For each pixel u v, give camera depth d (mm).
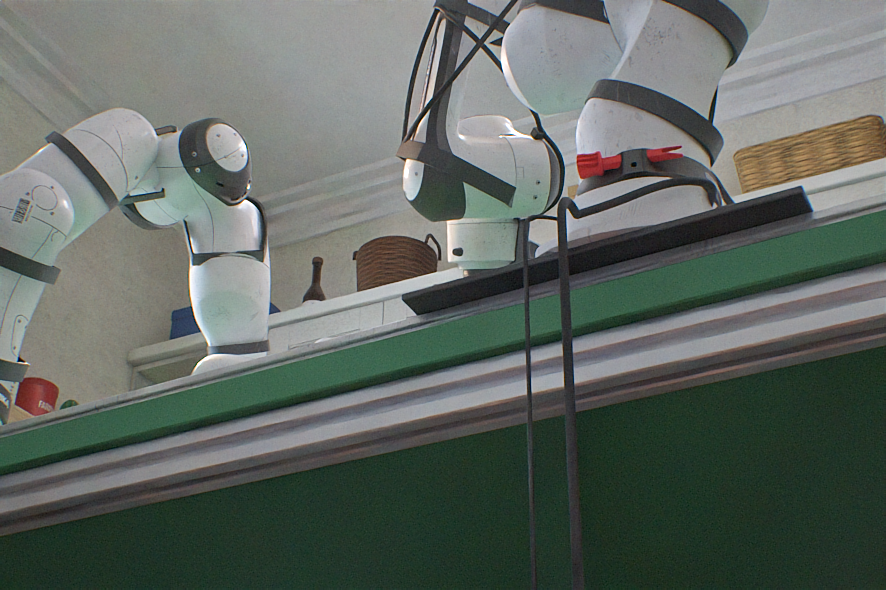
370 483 1064
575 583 670
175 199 1672
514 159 1418
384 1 3353
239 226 1699
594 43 1103
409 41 3481
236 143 1656
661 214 864
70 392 3455
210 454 955
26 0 3369
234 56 3543
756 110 3545
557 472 1039
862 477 1039
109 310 3694
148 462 995
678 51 1041
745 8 1058
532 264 868
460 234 1514
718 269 807
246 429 950
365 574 1258
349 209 4055
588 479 1051
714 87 1074
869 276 765
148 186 1667
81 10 3398
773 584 1266
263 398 943
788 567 1223
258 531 1162
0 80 3479
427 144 1389
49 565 1249
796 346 792
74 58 3559
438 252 3673
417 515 1123
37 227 1367
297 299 4005
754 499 1082
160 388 1020
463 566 1234
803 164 3039
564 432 975
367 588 1294
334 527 1151
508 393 851
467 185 1395
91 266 3663
